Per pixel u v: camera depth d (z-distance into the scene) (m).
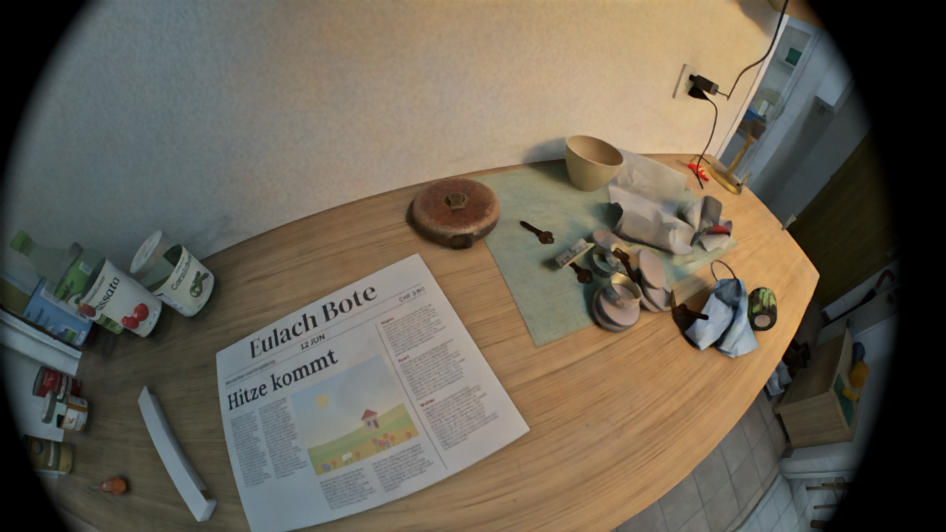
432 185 0.356
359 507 0.164
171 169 0.220
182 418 0.200
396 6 0.184
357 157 0.338
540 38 0.243
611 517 0.141
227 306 0.297
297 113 0.254
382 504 0.167
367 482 0.178
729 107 0.355
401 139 0.336
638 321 0.249
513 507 0.163
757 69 0.237
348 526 0.156
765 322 0.192
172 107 0.163
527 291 0.283
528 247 0.317
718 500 0.520
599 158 0.371
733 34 0.182
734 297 0.193
